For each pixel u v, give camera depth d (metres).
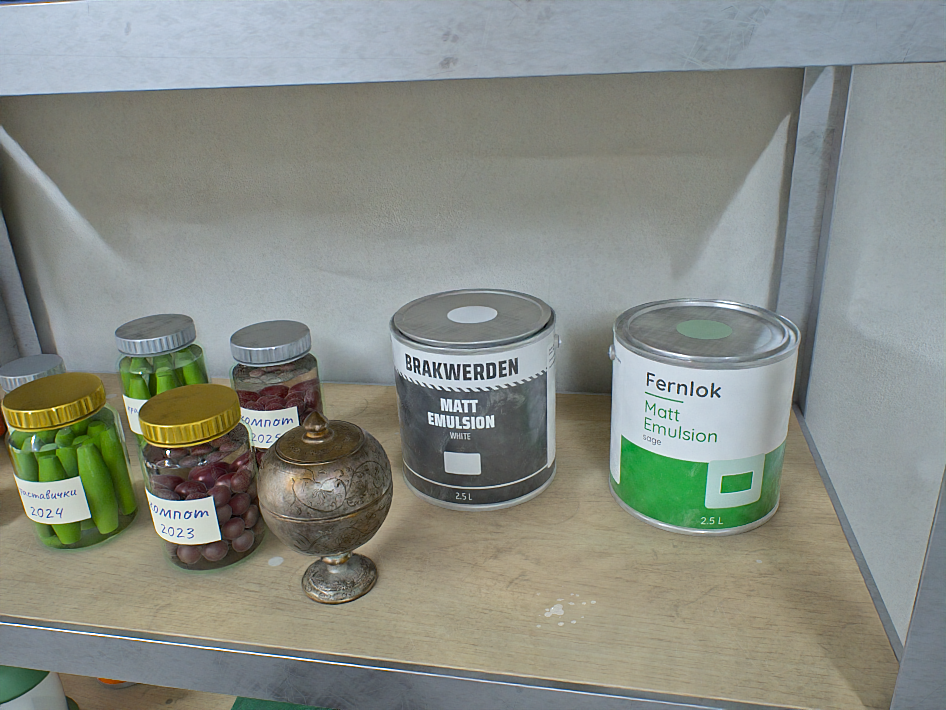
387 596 0.583
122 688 1.053
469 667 0.514
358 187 0.876
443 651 0.529
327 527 0.526
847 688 0.484
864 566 0.591
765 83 0.754
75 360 1.051
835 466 0.896
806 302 0.806
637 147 0.801
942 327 0.812
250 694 0.554
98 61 0.390
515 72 0.353
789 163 0.778
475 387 0.634
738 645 0.522
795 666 0.503
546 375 0.667
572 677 0.502
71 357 1.050
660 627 0.540
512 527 0.656
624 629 0.540
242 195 0.908
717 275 0.836
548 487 0.711
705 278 0.840
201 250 0.947
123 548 0.654
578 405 0.861
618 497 0.681
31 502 0.630
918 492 0.889
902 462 0.879
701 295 0.848
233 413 0.598
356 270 0.917
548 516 0.669
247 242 0.931
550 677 0.503
